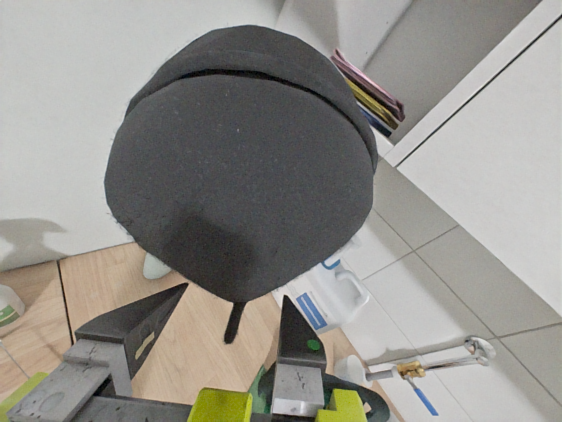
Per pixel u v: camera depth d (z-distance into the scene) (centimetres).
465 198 18.6
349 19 35.2
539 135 15.1
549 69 14.3
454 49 38.0
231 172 9.5
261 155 9.5
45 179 28.3
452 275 46.0
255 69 11.0
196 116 9.6
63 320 35.1
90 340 9.2
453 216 19.3
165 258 13.4
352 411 7.8
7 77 19.3
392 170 51.2
